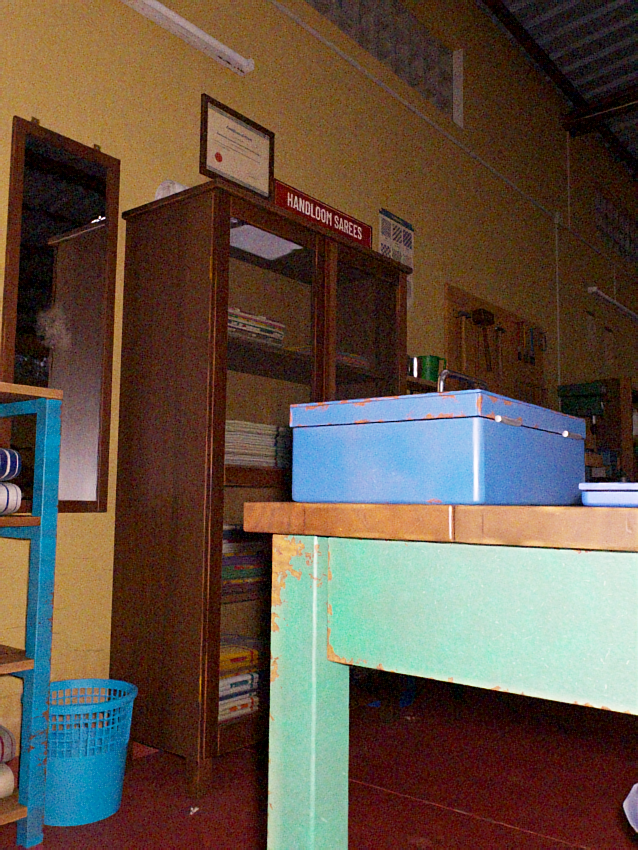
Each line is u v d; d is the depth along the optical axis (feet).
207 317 6.755
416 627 2.057
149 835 5.712
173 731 6.588
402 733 8.298
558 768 7.262
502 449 2.055
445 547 2.023
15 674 5.520
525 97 15.830
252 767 7.189
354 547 2.205
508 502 2.078
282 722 2.250
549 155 16.721
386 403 2.124
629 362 20.524
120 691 7.071
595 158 19.163
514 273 14.949
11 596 6.491
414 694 9.549
